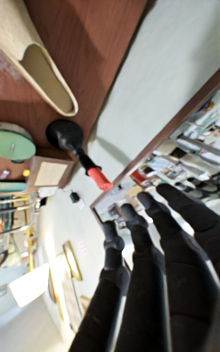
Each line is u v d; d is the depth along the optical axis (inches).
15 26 4.83
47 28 6.80
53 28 6.90
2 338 73.38
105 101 13.11
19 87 8.40
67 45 7.73
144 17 8.67
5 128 8.82
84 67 9.12
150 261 2.91
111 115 12.47
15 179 16.16
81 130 13.54
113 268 3.19
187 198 3.12
